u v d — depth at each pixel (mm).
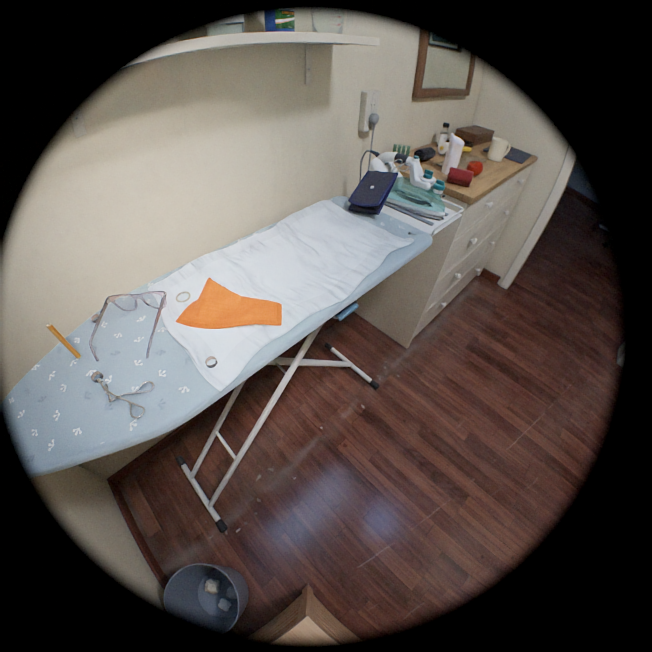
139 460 1137
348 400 1383
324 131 868
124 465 1104
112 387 460
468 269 1583
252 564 939
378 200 791
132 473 1143
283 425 1302
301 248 724
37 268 531
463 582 863
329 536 1004
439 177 1008
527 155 1314
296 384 1443
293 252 713
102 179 536
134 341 527
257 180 812
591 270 2123
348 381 1453
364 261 685
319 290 617
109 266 653
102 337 534
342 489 1118
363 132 986
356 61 775
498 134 1450
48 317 603
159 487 1111
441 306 1606
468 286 1945
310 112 790
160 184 631
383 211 898
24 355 597
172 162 620
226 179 743
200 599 844
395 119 1058
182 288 625
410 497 1089
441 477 1135
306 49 649
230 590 846
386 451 1218
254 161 768
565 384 1405
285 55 631
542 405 1332
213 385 462
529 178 1456
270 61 619
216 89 583
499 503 1047
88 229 572
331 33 510
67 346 467
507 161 1209
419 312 1373
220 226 817
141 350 512
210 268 672
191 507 1065
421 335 1652
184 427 1238
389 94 953
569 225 2654
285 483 1135
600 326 1688
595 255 2294
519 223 1640
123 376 475
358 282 632
